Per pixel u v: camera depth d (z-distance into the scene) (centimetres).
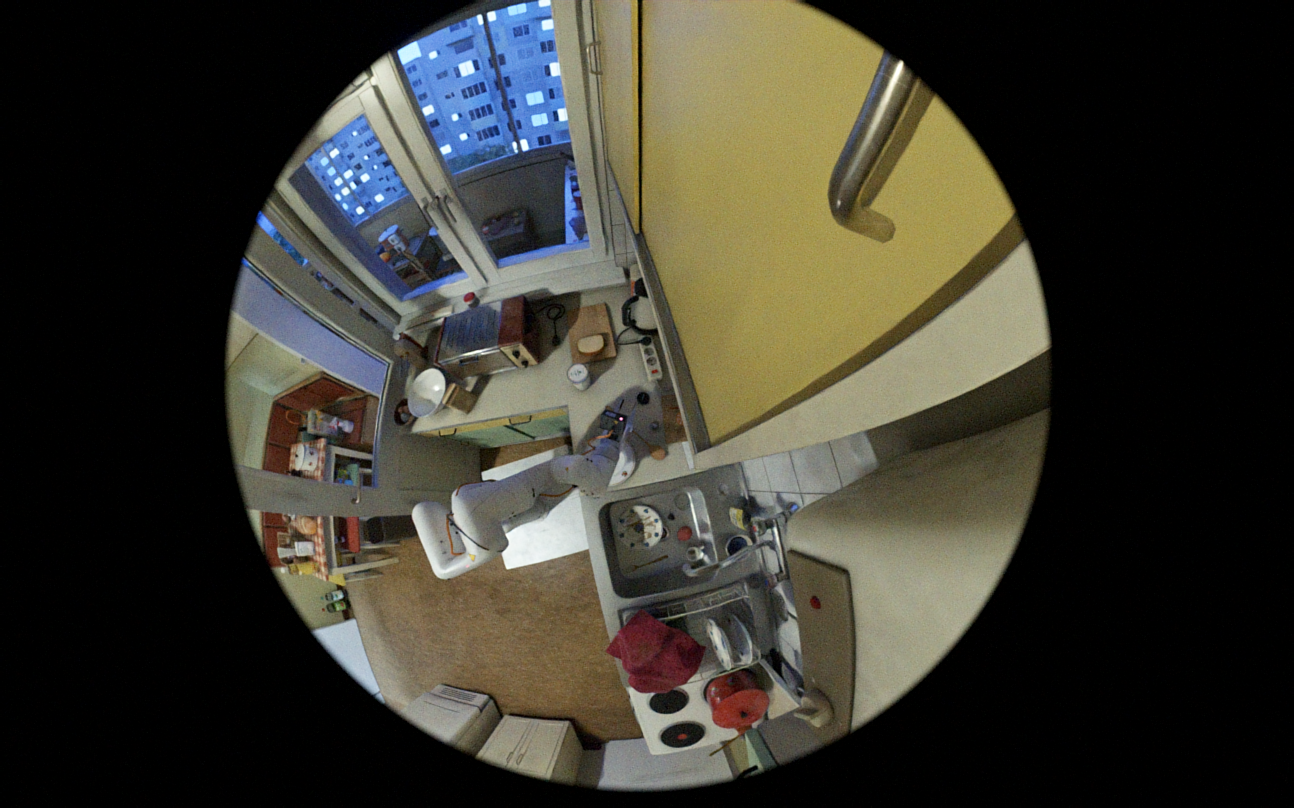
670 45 10.6
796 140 6.7
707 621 63.9
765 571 67.5
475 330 84.4
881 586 7.9
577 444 89.0
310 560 59.0
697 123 13.2
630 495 82.1
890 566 7.9
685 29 8.0
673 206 23.7
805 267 9.2
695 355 28.3
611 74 27.1
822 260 8.2
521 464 97.6
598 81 40.1
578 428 91.3
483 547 34.3
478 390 97.0
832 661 9.2
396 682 69.1
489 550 34.8
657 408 94.5
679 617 62.0
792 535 18.3
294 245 35.5
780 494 58.8
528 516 74.9
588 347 99.7
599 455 64.3
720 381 22.3
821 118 5.1
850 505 14.6
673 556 86.5
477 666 98.1
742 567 71.1
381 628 94.5
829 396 7.2
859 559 10.3
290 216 28.0
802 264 9.4
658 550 87.6
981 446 8.9
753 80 6.7
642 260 39.7
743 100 8.1
